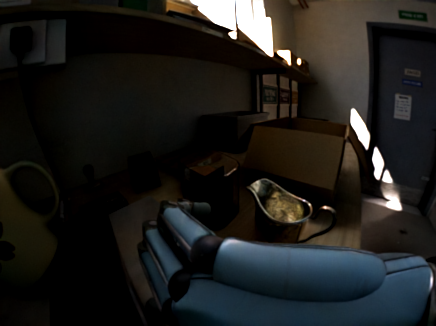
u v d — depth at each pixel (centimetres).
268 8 108.5
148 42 40.5
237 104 101.8
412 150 122.1
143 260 10.3
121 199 34.8
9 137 25.3
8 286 6.2
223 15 49.5
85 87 40.7
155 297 7.4
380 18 91.8
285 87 150.0
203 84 78.2
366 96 136.9
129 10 23.0
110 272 9.9
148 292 12.9
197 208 13.1
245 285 5.0
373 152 158.6
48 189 37.0
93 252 11.5
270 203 25.8
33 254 9.4
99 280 8.9
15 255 7.5
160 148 68.5
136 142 59.7
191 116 77.3
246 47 53.4
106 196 35.9
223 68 85.8
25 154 30.0
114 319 6.4
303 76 126.6
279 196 25.2
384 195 157.4
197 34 39.7
